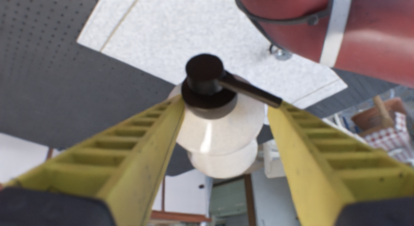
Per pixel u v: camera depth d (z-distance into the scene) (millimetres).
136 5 445
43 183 59
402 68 158
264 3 147
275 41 204
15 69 569
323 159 64
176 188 2127
